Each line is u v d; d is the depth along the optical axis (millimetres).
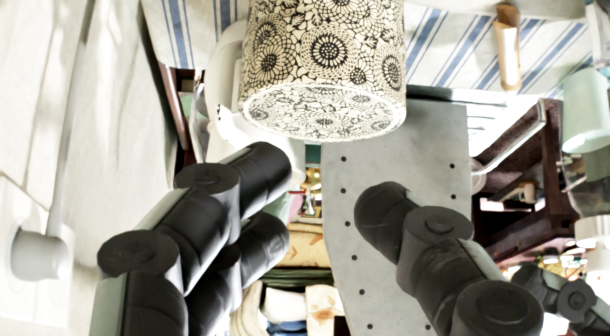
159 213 139
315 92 262
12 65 377
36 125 435
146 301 112
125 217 791
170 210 140
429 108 482
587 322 239
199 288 152
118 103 710
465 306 130
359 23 261
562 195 2481
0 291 342
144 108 882
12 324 394
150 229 133
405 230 157
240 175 158
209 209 144
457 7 339
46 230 377
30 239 363
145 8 357
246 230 176
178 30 380
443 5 338
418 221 160
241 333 2519
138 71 815
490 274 141
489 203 4174
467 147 475
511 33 330
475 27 362
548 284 247
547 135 2553
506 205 3362
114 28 655
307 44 256
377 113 281
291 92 264
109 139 678
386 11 272
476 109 517
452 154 472
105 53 627
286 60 257
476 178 3235
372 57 260
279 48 261
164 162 1118
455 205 460
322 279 2575
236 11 357
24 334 418
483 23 357
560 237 2297
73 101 405
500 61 373
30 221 396
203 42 395
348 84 253
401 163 466
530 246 2538
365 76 256
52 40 453
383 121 290
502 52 358
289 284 2528
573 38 363
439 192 462
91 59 575
